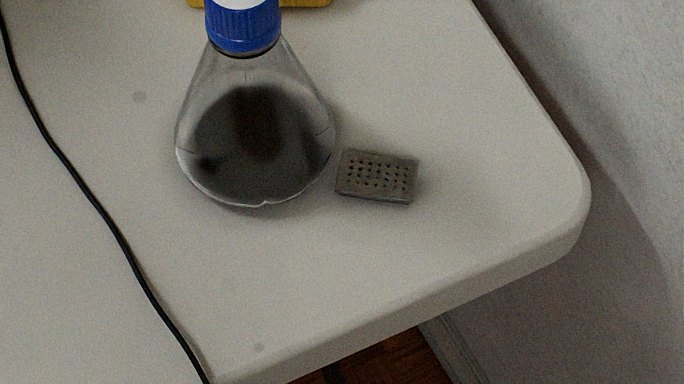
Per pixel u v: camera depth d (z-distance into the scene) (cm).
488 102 75.1
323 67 74.4
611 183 81.4
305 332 63.6
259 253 65.9
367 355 139.1
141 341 61.4
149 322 62.1
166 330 62.1
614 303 89.4
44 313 61.2
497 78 76.4
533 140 74.0
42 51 71.2
